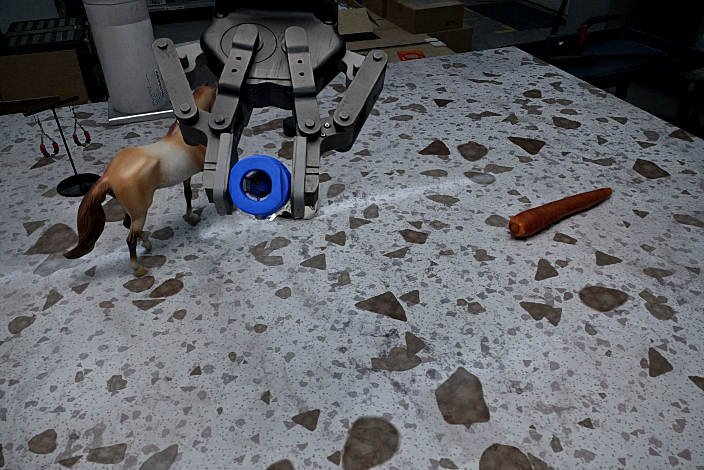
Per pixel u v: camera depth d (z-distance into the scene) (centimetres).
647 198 69.7
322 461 40.7
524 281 56.9
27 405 45.1
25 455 41.4
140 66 87.3
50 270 59.5
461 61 113.9
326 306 54.3
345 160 79.1
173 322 52.7
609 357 48.4
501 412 43.9
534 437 42.1
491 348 49.5
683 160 77.7
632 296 54.8
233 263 60.0
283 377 47.1
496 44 423.1
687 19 228.3
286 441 42.1
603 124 87.9
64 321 53.1
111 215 68.2
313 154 28.2
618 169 75.9
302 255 61.0
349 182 74.0
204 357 49.1
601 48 167.4
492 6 518.4
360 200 70.2
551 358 48.4
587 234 63.5
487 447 41.4
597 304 54.0
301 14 31.9
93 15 82.2
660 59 154.2
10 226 66.5
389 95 99.2
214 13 32.0
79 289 56.9
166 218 67.5
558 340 50.2
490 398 45.1
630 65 154.6
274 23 31.7
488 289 56.0
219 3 31.7
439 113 92.3
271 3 31.4
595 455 40.8
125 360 48.9
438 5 305.9
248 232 64.8
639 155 79.1
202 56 31.3
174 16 505.8
